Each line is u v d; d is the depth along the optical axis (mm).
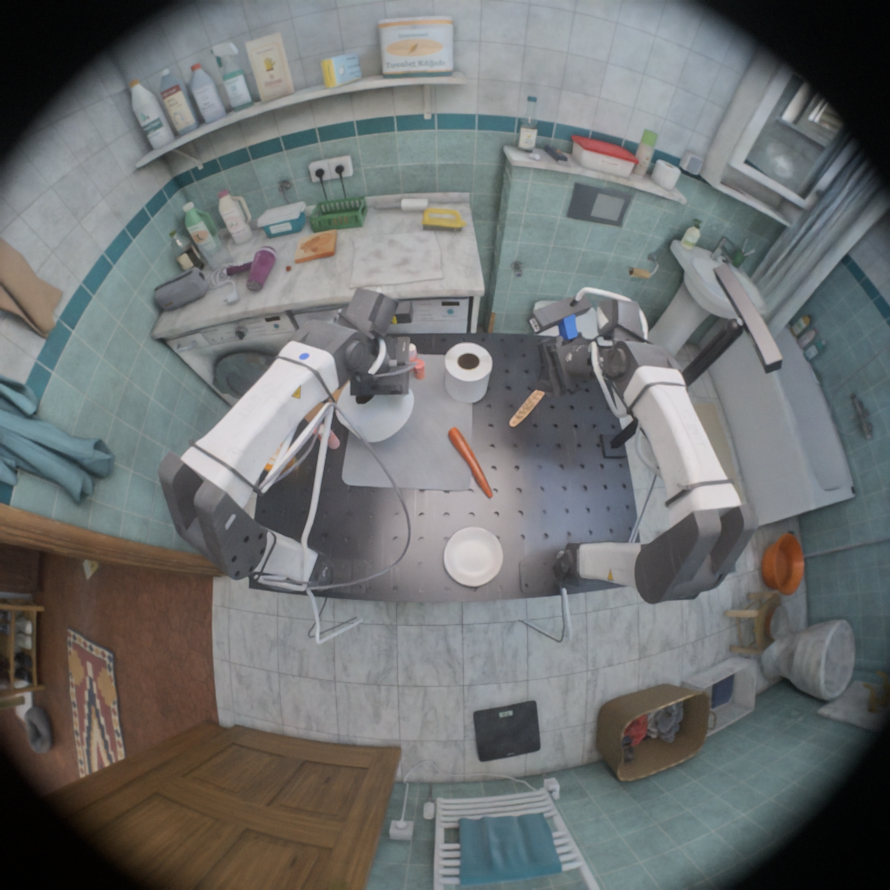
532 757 1126
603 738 1057
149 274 858
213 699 1210
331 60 448
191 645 1314
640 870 351
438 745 1173
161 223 834
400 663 1329
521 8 376
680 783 682
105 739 963
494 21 428
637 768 881
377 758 1049
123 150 495
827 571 1104
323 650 1347
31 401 393
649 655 1276
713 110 517
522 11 385
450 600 626
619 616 1366
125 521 830
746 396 1499
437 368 810
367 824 589
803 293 867
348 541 670
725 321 1585
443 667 1320
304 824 542
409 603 1430
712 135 614
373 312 407
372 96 700
